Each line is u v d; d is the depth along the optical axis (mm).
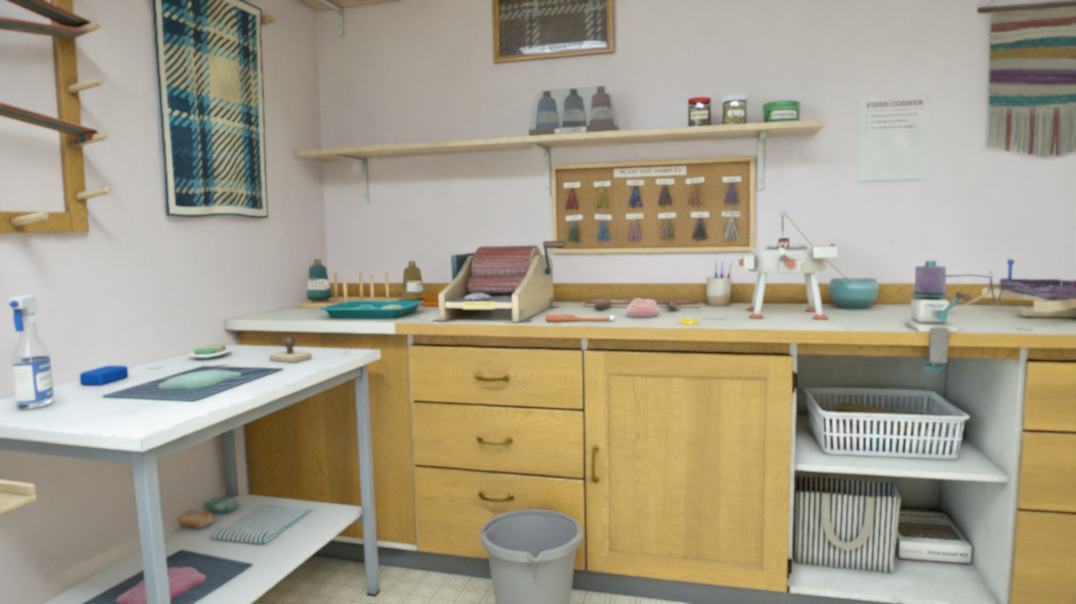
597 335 1894
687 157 2401
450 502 2117
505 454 2049
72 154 1669
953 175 2180
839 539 1959
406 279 2550
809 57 2260
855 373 2312
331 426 2229
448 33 2589
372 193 2745
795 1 2253
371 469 2063
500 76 2552
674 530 1942
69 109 1659
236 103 2249
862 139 2238
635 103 2430
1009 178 2137
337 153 2528
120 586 1614
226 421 1456
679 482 1924
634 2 2393
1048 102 2067
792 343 1814
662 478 1936
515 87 2541
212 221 2183
